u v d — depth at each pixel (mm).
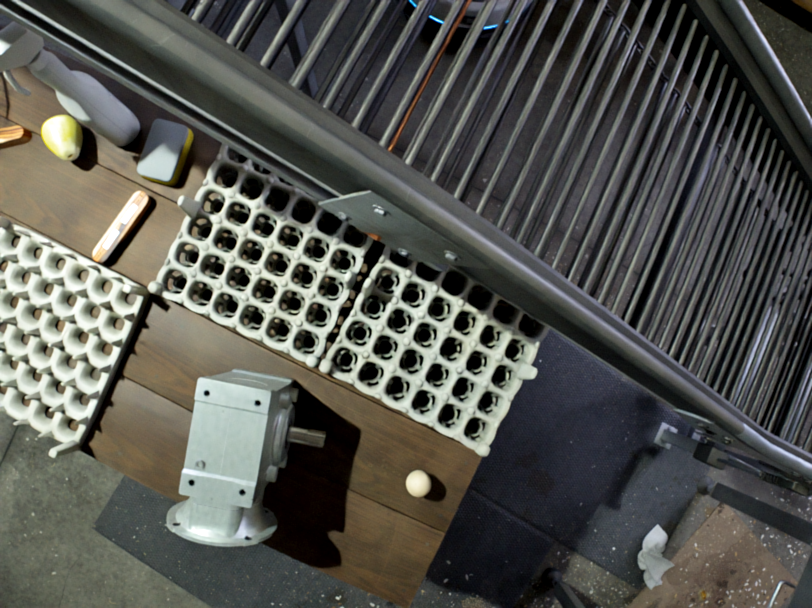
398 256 849
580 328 476
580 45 469
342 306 838
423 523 831
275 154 398
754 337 702
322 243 812
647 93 521
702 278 613
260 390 641
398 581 821
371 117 479
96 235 813
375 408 834
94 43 322
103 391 785
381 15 372
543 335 796
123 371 806
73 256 781
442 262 486
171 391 810
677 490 1640
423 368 784
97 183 817
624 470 1629
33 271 770
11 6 341
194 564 1512
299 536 813
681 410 706
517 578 1585
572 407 1627
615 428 1634
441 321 849
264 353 825
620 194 652
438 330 791
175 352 814
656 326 580
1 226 769
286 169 458
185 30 294
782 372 899
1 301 779
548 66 452
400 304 782
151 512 1510
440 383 808
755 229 660
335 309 786
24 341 795
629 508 1624
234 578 1519
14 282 783
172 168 797
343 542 818
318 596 1536
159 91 398
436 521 831
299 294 796
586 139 488
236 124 363
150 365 810
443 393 780
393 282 847
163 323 815
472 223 413
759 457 767
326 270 788
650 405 1647
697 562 1630
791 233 717
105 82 827
